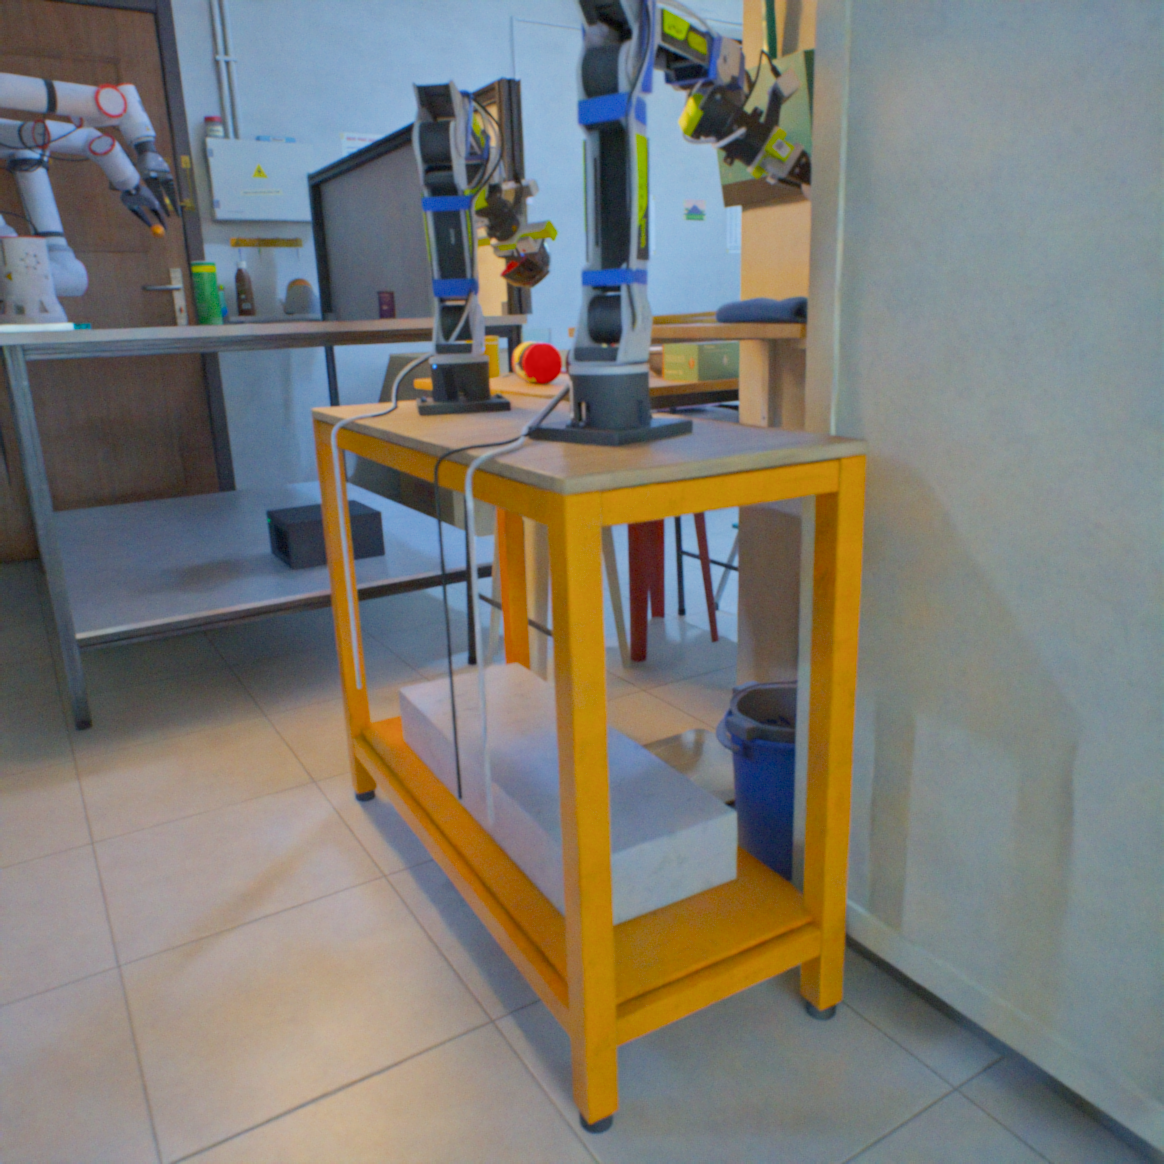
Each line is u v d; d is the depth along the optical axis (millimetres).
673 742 1947
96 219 3672
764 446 1000
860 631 1149
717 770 1822
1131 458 837
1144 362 814
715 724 2089
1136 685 868
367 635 2764
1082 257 845
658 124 4870
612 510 888
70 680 2139
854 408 1099
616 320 1084
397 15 4093
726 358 1967
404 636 2744
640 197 1065
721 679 2342
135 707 2296
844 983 1277
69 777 1947
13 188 3514
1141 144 787
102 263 3713
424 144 1369
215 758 2009
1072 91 828
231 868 1599
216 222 3892
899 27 964
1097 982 953
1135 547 848
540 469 902
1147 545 838
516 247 1801
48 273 2419
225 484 4117
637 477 891
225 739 2100
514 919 1204
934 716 1074
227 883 1556
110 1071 1170
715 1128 1058
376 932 1418
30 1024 1254
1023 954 1025
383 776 1608
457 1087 1127
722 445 1019
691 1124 1064
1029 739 974
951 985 1109
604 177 1100
